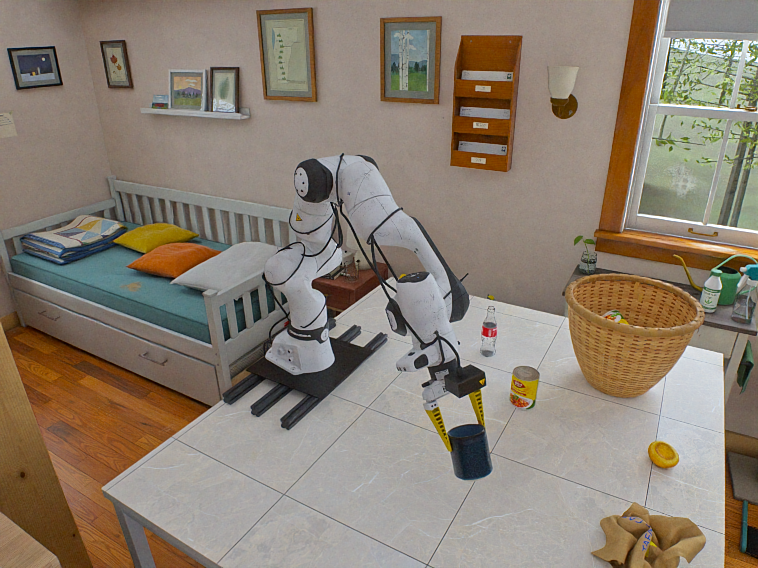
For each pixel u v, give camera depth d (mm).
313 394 1504
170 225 3508
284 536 1109
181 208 3638
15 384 1491
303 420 1456
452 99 2467
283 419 1414
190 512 1165
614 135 2167
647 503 1177
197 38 3071
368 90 2661
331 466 1297
